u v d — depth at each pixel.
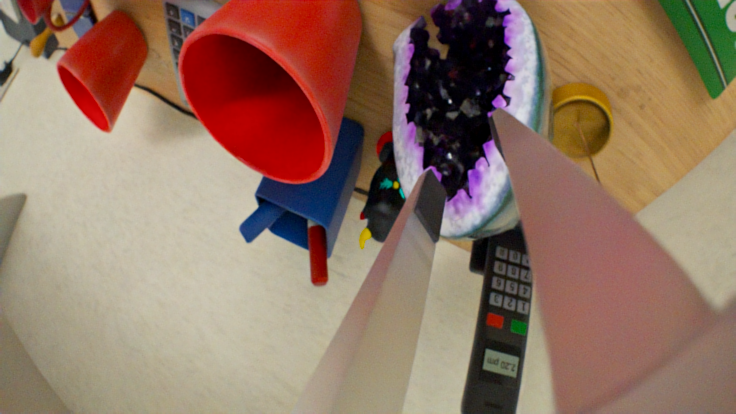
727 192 0.137
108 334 0.274
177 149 0.386
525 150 0.058
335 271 0.369
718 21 0.079
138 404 0.256
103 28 0.247
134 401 0.255
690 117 0.147
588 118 0.191
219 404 0.283
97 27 0.245
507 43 0.140
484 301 0.251
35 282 0.257
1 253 0.236
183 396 0.275
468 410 0.211
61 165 0.330
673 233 0.196
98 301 0.284
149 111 0.398
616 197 0.236
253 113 0.219
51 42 0.371
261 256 0.358
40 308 0.248
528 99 0.132
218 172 0.386
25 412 0.130
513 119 0.080
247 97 0.217
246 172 0.394
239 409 0.286
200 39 0.149
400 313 0.065
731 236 0.126
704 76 0.110
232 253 0.351
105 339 0.270
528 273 0.254
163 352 0.288
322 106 0.146
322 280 0.272
